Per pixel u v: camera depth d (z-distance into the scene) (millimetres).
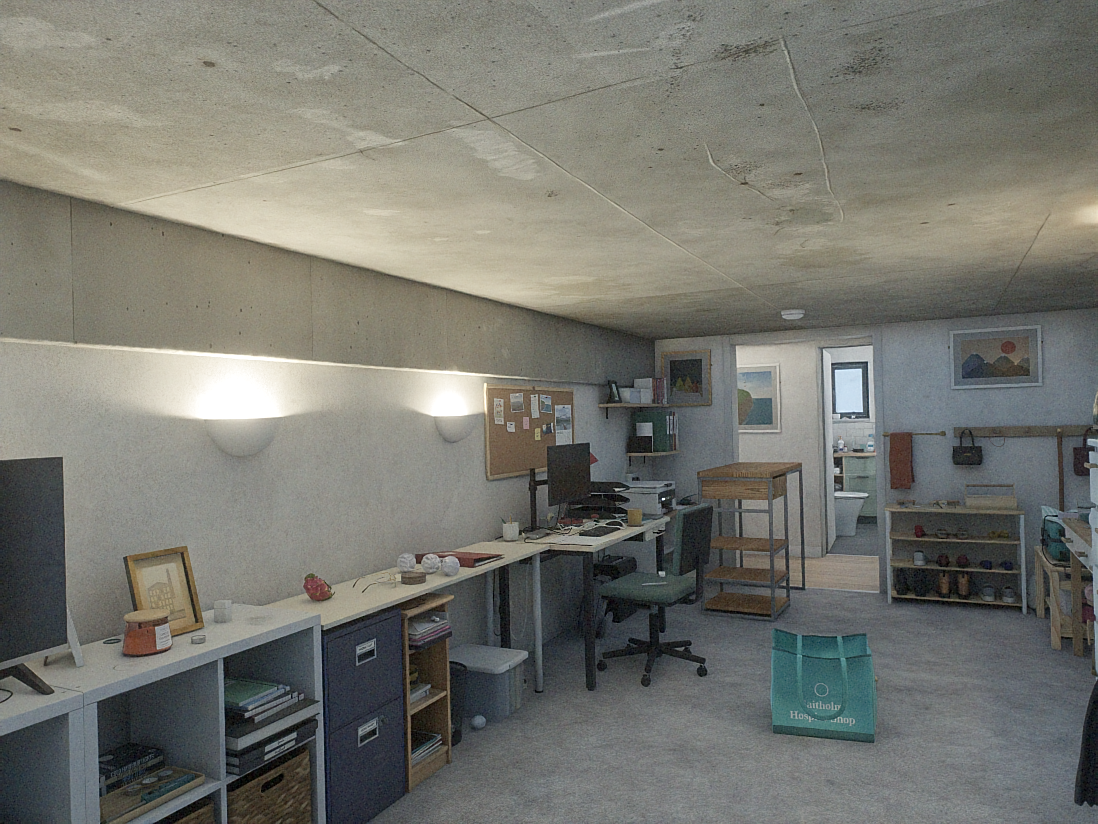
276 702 2330
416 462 3625
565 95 1561
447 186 2144
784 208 2467
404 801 2803
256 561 2763
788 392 7417
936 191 2320
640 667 4234
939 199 2409
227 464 2660
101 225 2226
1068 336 5281
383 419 3417
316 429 3046
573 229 2669
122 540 2312
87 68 1391
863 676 3207
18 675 1802
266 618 2419
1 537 1784
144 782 2078
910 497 5726
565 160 1954
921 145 1912
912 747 3141
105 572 2262
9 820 1855
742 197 2329
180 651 2085
